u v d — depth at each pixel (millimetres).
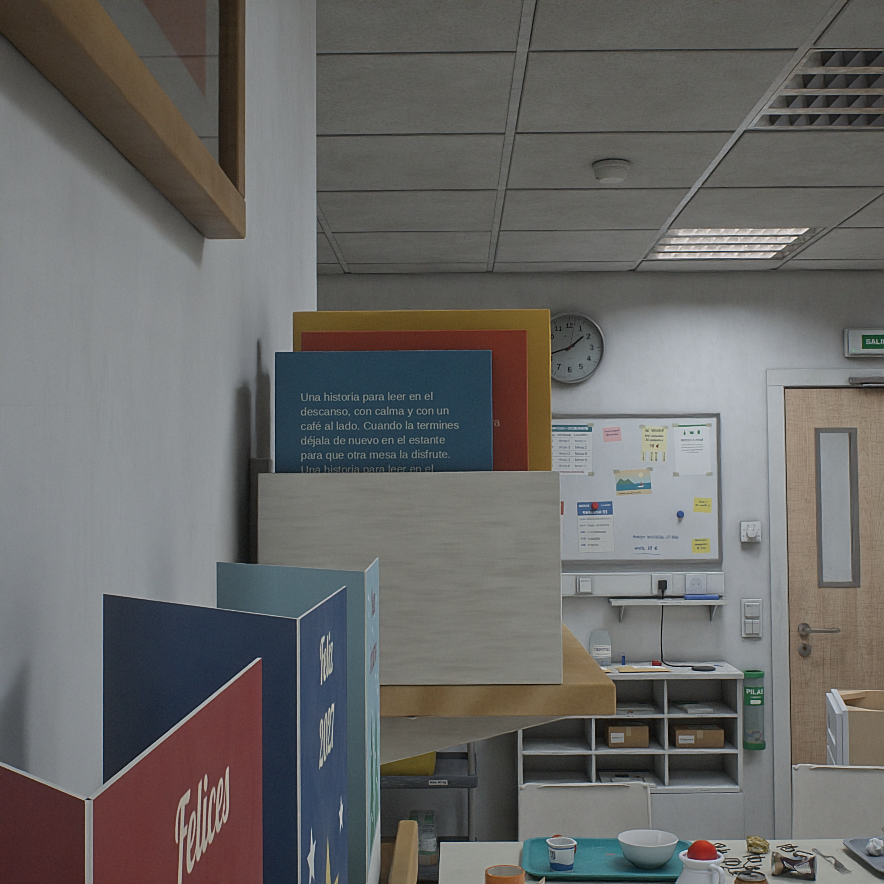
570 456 5211
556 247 4720
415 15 2419
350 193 3852
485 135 3240
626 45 2587
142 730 353
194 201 541
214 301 650
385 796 5170
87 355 424
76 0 344
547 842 2831
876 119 3185
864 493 5200
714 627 5183
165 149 458
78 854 120
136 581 487
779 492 5193
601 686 697
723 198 3948
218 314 661
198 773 168
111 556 452
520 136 3249
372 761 508
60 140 396
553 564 700
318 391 712
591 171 3607
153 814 143
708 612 5186
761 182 3746
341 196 3890
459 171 3597
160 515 527
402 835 600
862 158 3477
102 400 442
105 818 124
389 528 702
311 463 710
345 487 703
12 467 351
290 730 295
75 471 410
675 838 2870
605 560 5185
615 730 4908
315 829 318
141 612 355
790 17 2435
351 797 476
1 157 344
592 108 3014
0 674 340
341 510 703
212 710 179
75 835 121
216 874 180
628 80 2810
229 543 688
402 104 2974
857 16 2432
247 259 755
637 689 5151
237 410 716
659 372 5234
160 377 529
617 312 5248
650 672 4870
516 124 3168
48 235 384
